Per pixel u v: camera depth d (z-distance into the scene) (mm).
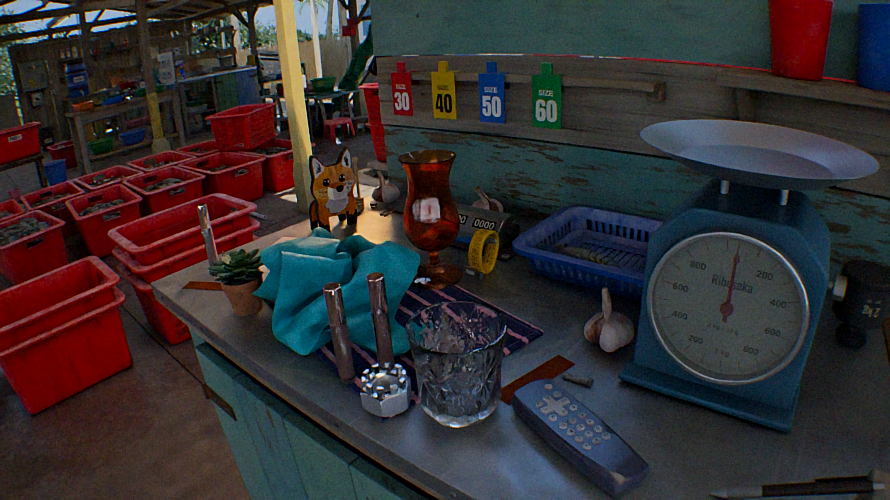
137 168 4067
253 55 8174
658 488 388
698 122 536
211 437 1569
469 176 1048
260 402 657
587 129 852
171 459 1461
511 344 600
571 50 821
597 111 830
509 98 928
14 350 1479
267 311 704
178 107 5580
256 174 3913
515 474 421
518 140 947
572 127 869
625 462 395
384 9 1040
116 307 1828
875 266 509
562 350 588
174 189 3373
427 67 1022
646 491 387
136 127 6786
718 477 387
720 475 388
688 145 505
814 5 489
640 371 520
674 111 747
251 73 8022
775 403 438
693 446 426
